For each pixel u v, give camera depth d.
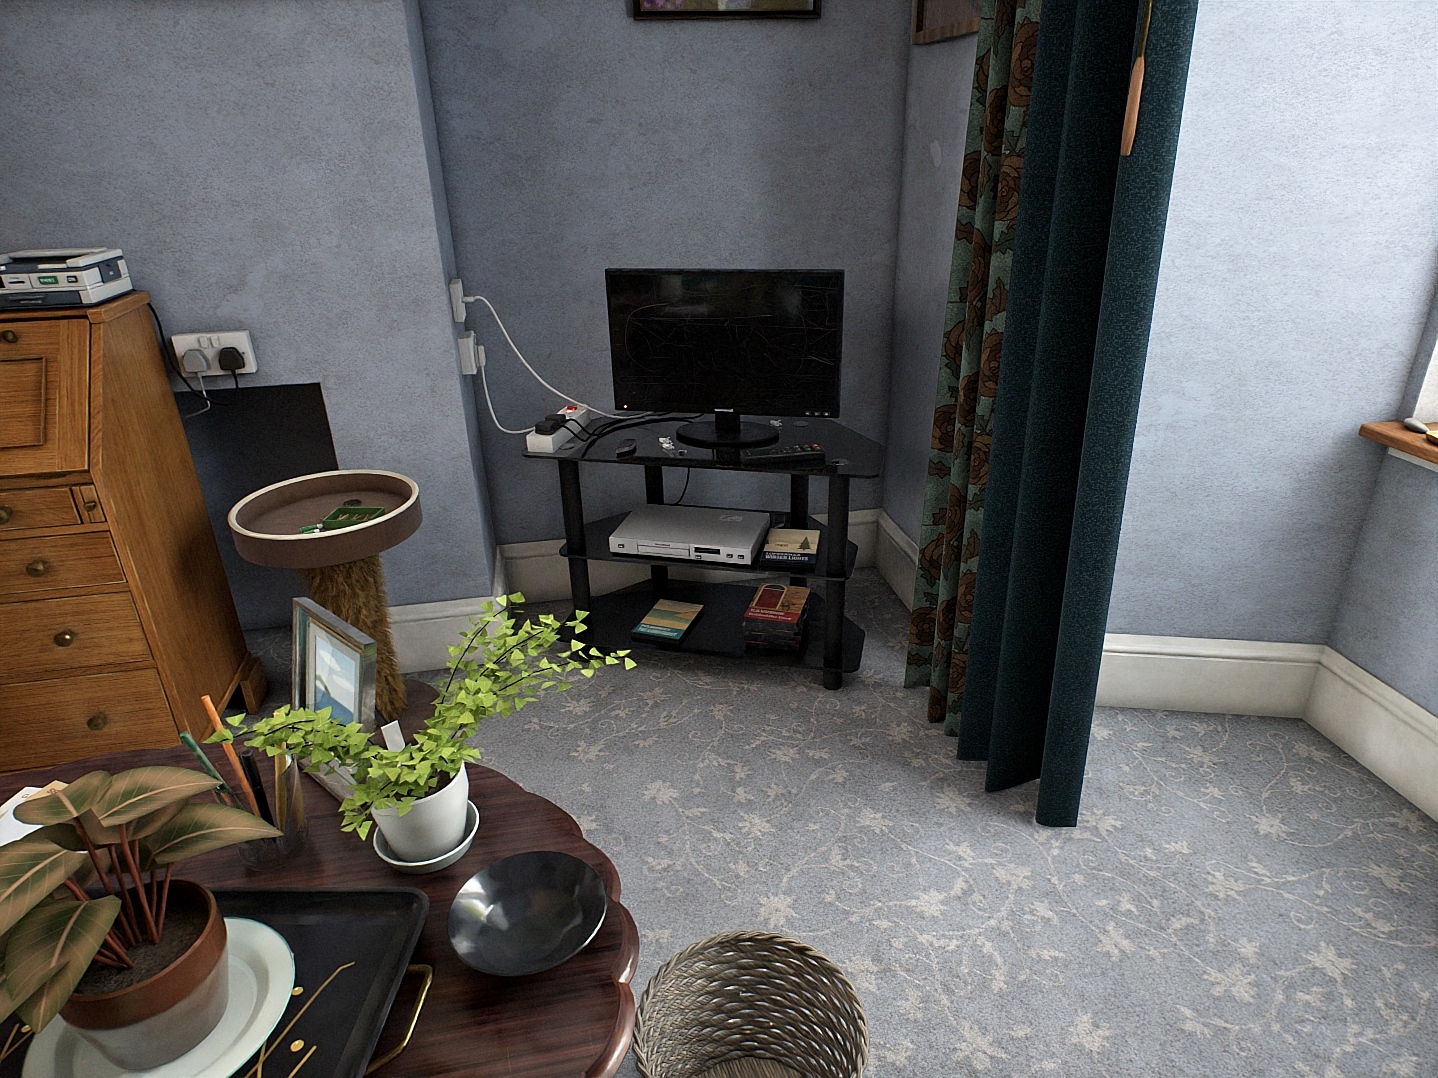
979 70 1.652
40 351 1.668
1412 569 1.819
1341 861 1.709
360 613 2.006
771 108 2.286
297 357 2.022
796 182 2.372
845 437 2.182
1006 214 1.583
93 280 1.711
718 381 2.132
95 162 1.799
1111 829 1.799
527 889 0.844
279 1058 0.693
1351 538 1.939
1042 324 1.486
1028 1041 1.391
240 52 1.768
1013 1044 1.387
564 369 2.463
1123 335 1.389
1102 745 2.039
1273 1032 1.395
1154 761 1.985
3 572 1.683
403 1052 0.718
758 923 1.607
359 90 1.832
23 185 1.793
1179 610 2.066
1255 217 1.705
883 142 2.371
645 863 1.744
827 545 2.108
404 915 0.817
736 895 1.667
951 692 2.016
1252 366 1.819
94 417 1.658
